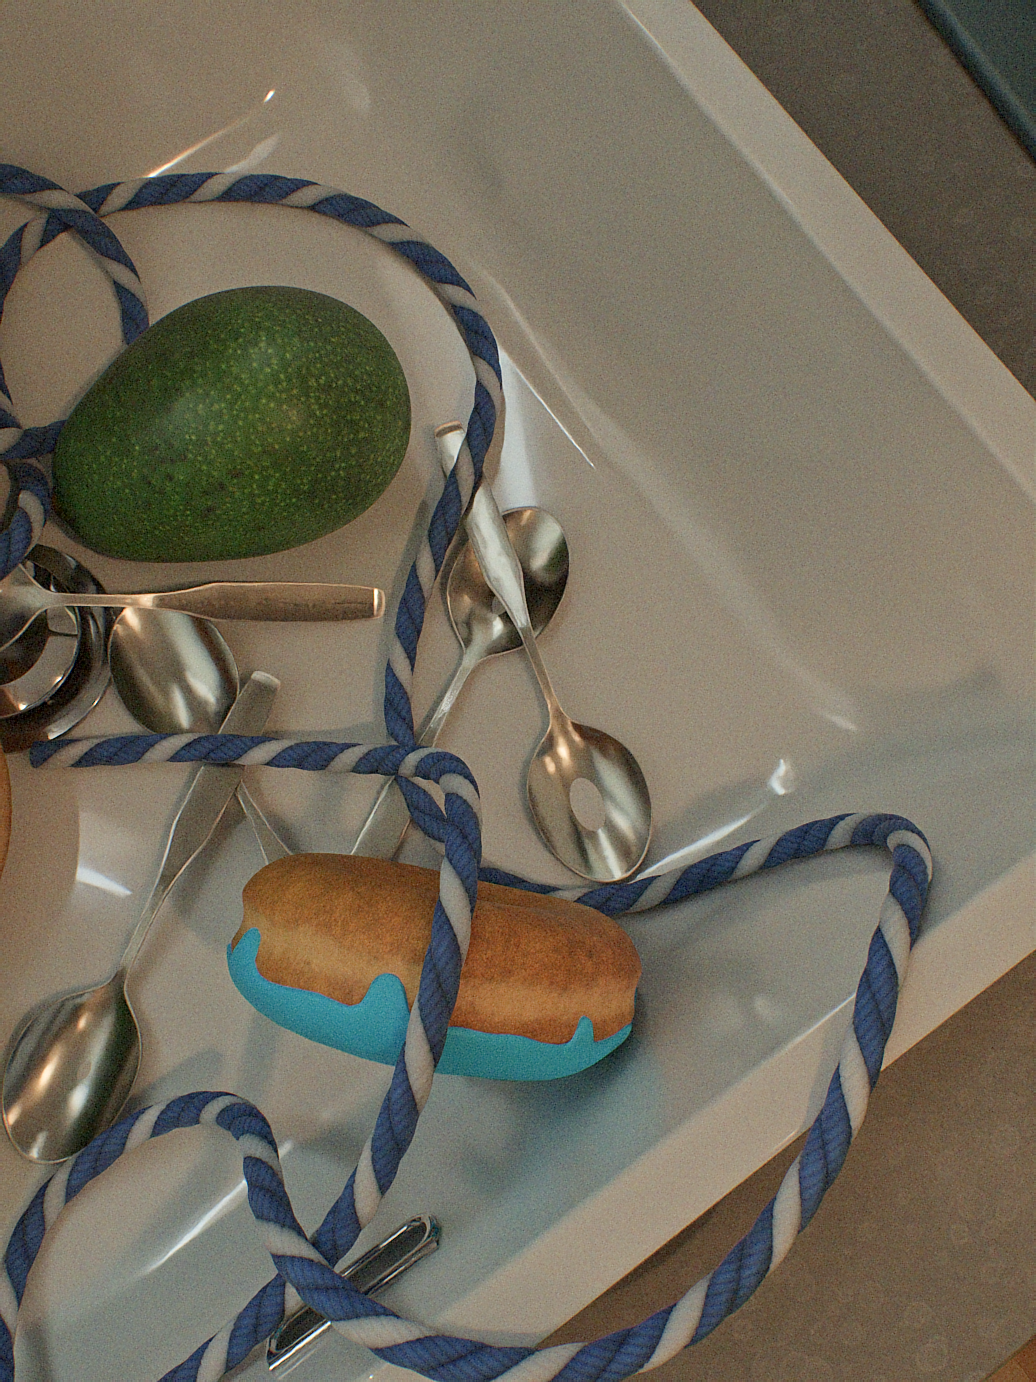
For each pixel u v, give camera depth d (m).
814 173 0.299
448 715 0.367
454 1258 0.263
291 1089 0.344
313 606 0.365
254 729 0.358
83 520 0.342
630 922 0.350
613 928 0.294
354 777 0.363
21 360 0.390
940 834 0.298
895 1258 0.270
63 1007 0.345
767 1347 0.266
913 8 0.335
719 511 0.367
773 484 0.346
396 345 0.391
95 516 0.339
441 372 0.389
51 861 0.359
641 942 0.344
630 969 0.287
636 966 0.293
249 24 0.388
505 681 0.369
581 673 0.369
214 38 0.385
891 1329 0.267
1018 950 0.262
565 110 0.341
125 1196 0.339
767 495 0.350
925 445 0.299
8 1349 0.316
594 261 0.361
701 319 0.338
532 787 0.357
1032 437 0.286
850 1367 0.265
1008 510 0.290
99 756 0.356
